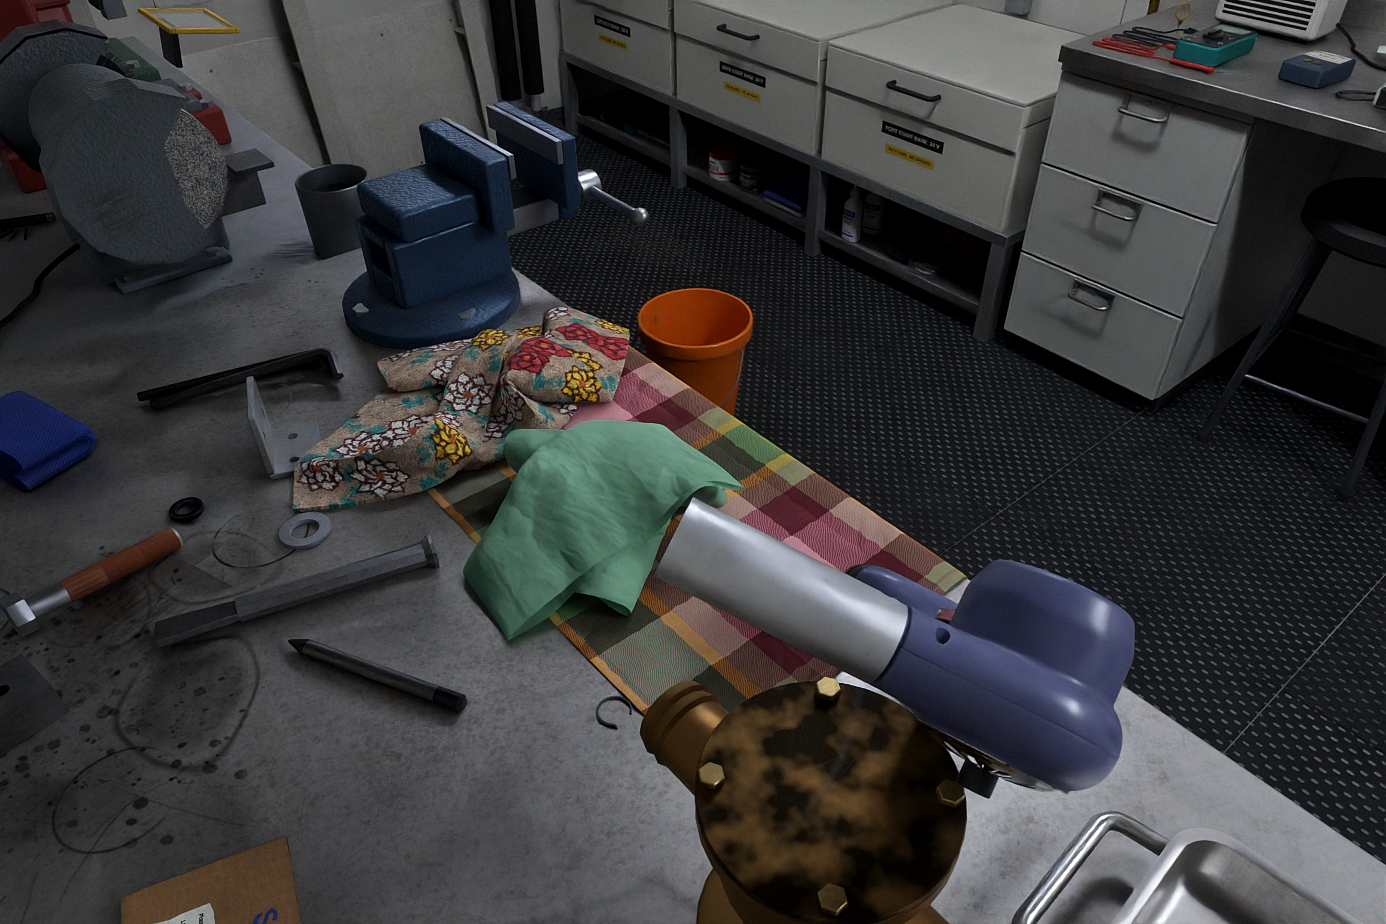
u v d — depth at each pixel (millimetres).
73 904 517
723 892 506
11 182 1330
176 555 718
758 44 2825
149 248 1034
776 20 2769
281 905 512
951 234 2914
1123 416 2388
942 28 2703
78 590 671
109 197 986
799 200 3097
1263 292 2465
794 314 2763
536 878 527
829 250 3058
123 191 991
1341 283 2472
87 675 634
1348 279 2456
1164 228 2127
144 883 526
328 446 804
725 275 2938
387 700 617
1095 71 2077
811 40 2667
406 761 583
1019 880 525
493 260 967
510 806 560
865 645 373
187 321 971
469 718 607
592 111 3879
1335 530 2076
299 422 842
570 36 3537
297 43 2951
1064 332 2436
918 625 378
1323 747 1665
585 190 1031
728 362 2195
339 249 1136
